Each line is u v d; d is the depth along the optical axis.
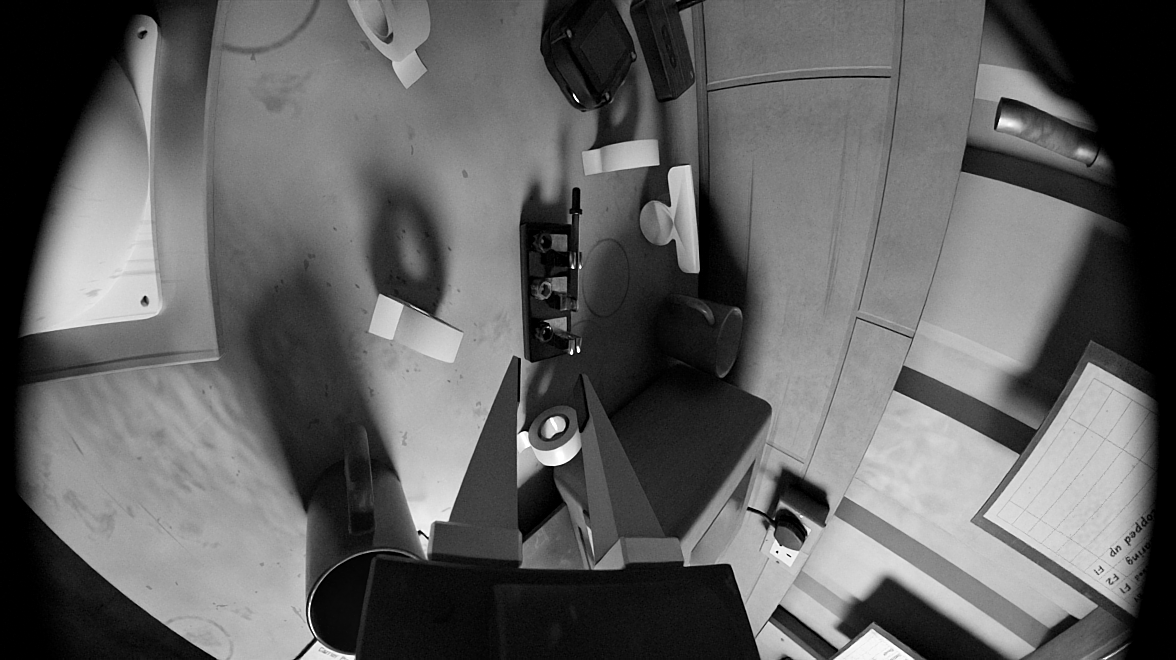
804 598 0.628
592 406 0.168
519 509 0.347
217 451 0.131
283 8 0.075
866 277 0.266
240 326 0.125
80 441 0.064
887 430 0.353
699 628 0.068
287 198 0.120
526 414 0.306
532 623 0.057
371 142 0.139
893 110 0.170
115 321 0.065
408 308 0.157
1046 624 0.200
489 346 0.252
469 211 0.199
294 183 0.120
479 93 0.167
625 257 0.319
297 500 0.179
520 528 0.359
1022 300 0.162
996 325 0.194
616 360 0.370
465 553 0.088
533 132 0.203
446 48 0.140
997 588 0.269
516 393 0.149
